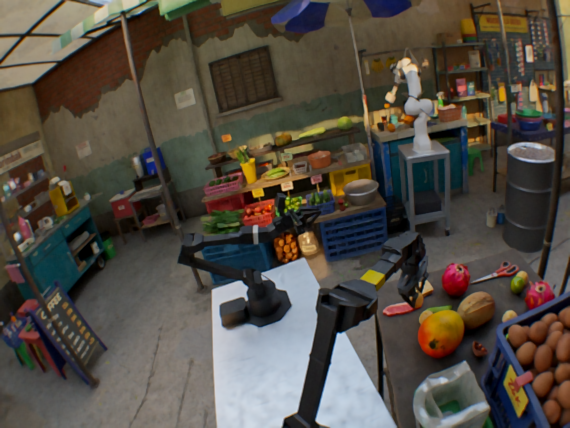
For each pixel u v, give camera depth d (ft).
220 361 3.038
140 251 12.242
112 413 4.726
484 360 2.004
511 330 1.517
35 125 12.014
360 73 9.482
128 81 12.139
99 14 5.706
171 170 13.683
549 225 3.400
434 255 7.475
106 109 12.538
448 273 2.775
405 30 11.527
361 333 5.884
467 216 8.625
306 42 11.808
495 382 1.634
